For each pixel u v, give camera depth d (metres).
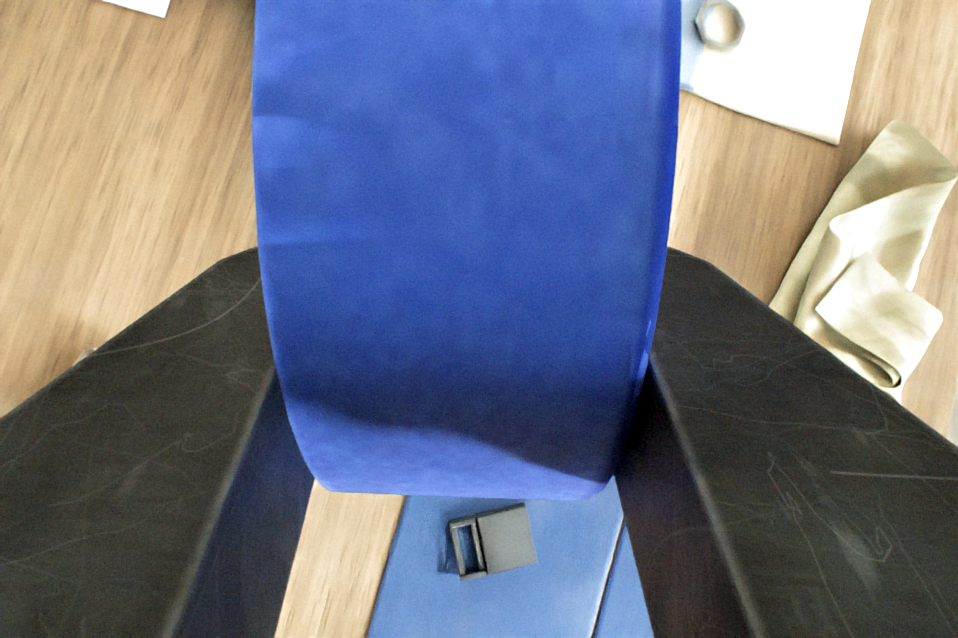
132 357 0.072
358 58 0.060
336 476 0.088
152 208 0.346
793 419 0.065
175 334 0.076
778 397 0.067
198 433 0.062
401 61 0.060
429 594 0.349
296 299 0.066
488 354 0.068
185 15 0.357
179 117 0.352
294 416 0.075
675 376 0.070
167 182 0.348
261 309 0.080
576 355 0.068
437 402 0.073
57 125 0.342
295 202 0.062
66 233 0.338
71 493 0.056
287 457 0.075
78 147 0.343
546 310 0.066
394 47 0.060
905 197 0.379
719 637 0.052
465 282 0.064
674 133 0.061
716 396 0.067
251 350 0.073
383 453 0.081
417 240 0.063
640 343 0.067
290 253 0.064
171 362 0.071
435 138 0.061
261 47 0.060
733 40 0.408
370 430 0.077
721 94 0.403
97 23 0.350
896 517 0.055
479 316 0.066
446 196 0.062
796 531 0.053
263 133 0.061
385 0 0.060
